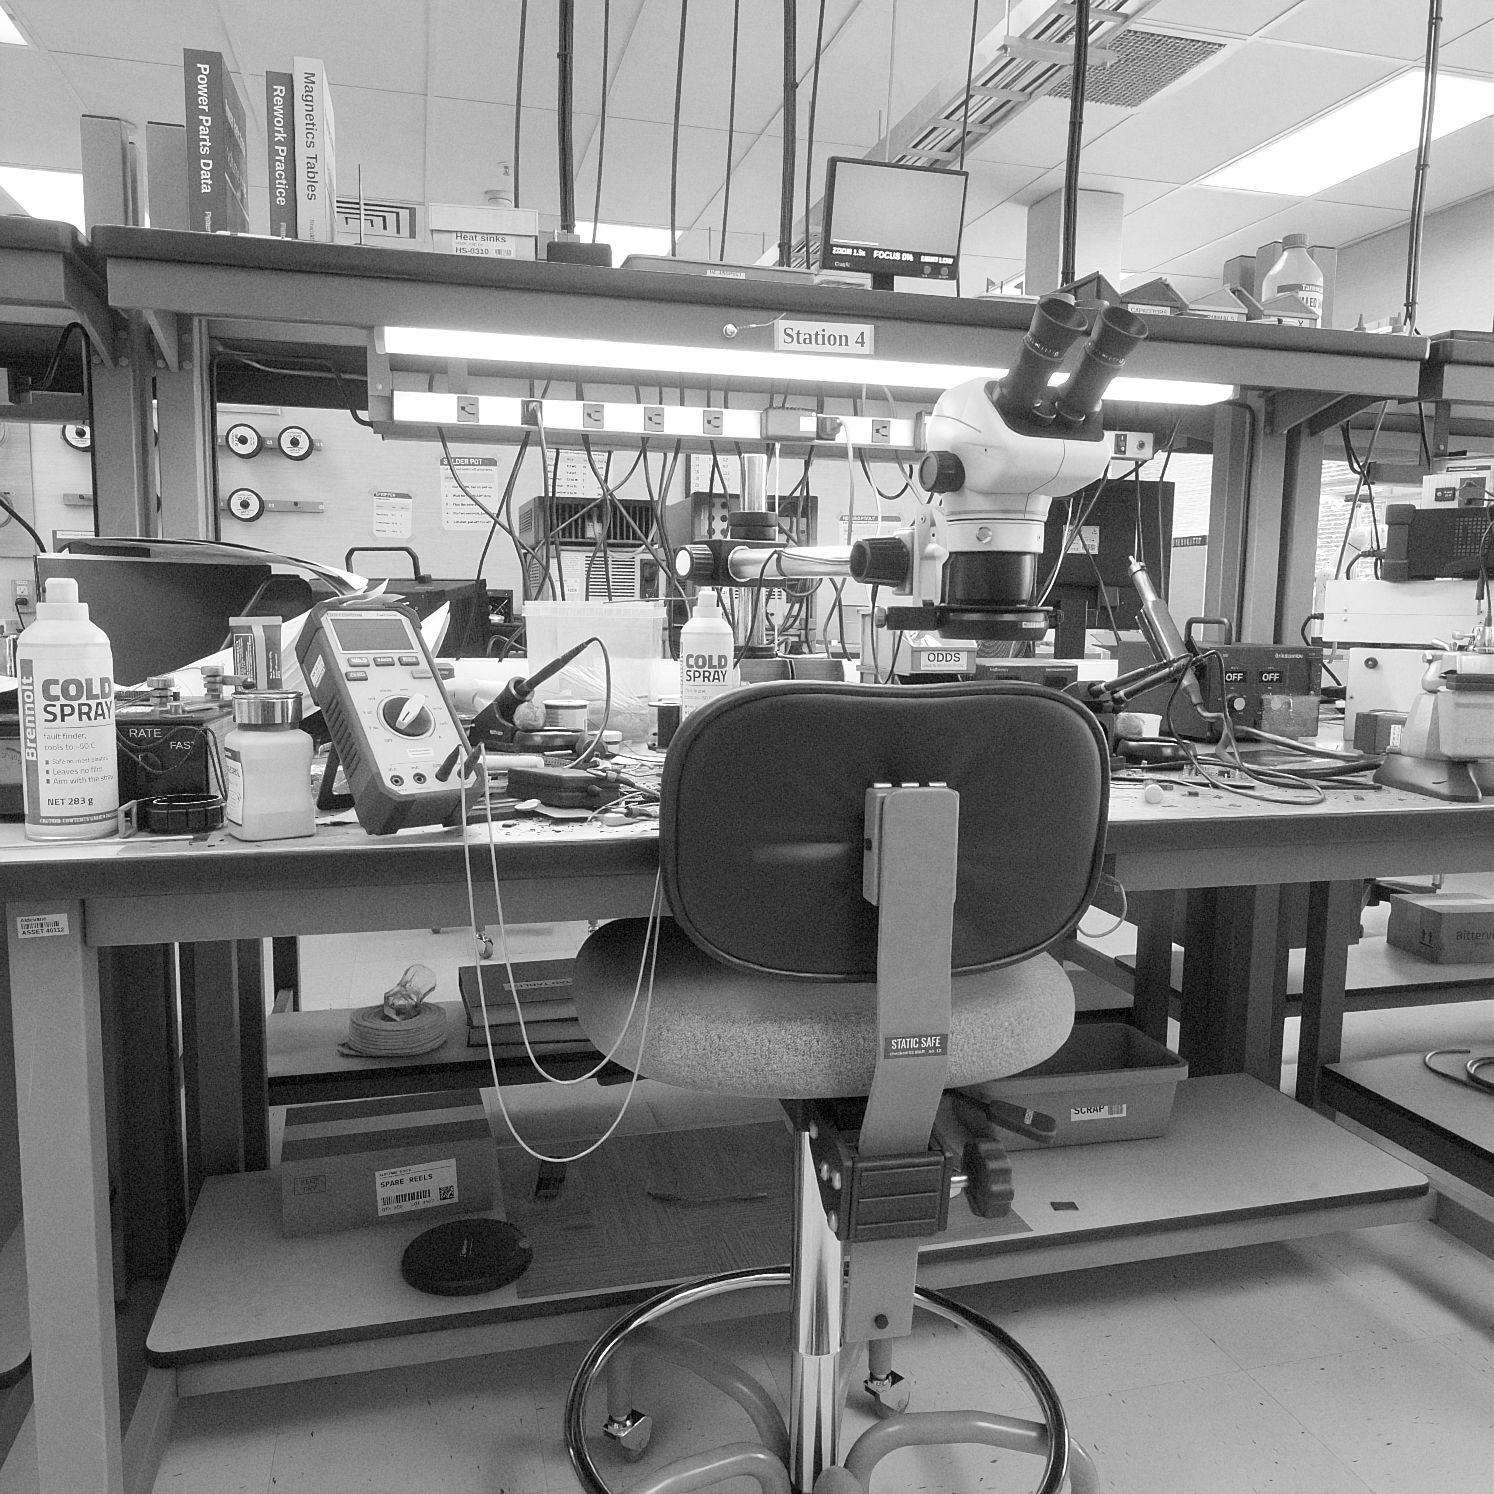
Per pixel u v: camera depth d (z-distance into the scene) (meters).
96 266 1.439
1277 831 1.134
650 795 1.120
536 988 2.257
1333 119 4.378
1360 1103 2.083
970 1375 1.595
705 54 3.938
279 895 0.972
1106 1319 1.725
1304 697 1.720
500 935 3.640
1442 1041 2.860
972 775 0.947
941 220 1.663
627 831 0.998
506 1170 1.716
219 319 1.673
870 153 3.797
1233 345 1.743
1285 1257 1.897
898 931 0.910
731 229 5.789
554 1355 1.624
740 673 1.581
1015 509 1.164
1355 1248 1.926
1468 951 2.796
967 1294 1.782
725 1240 1.537
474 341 1.511
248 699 0.928
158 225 1.634
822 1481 1.154
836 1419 1.210
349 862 0.921
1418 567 1.675
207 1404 1.516
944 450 1.171
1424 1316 1.743
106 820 0.950
